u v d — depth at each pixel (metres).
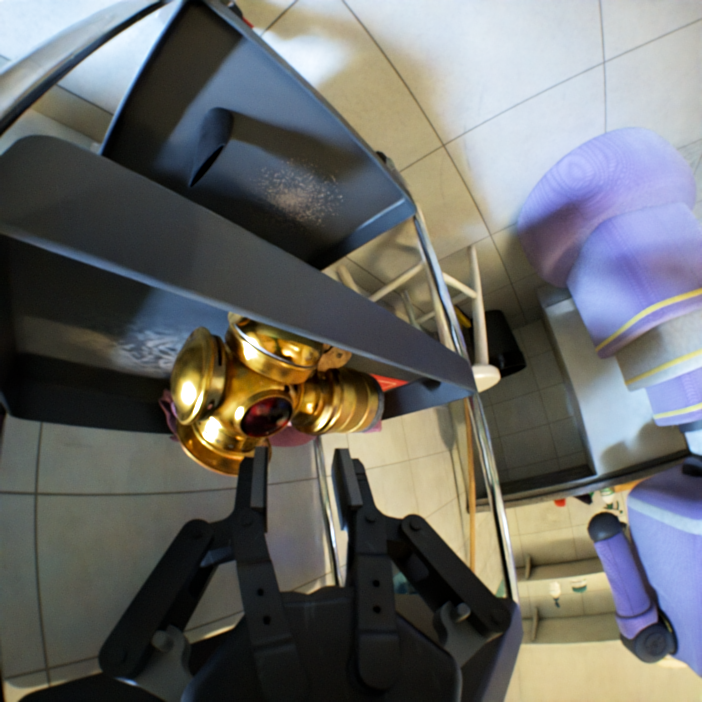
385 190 0.514
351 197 0.521
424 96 0.455
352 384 0.219
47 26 0.203
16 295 0.121
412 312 1.043
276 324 0.125
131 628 0.054
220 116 0.312
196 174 0.322
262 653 0.055
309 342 0.158
